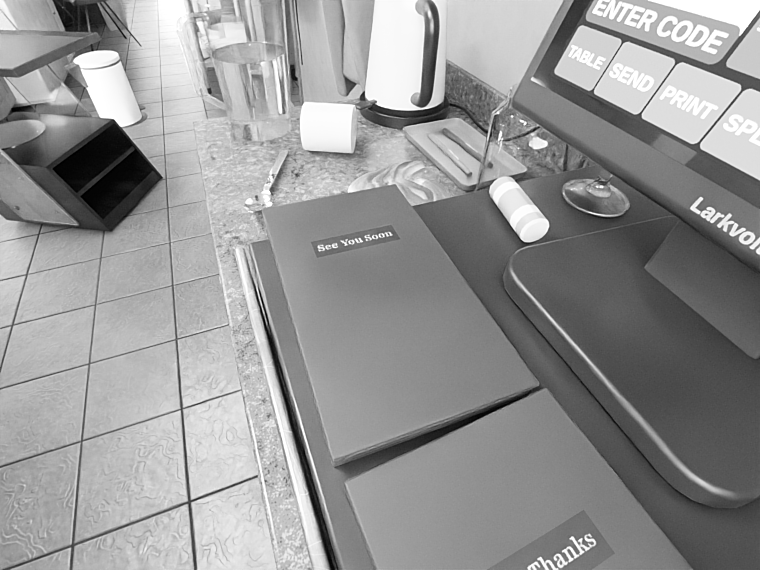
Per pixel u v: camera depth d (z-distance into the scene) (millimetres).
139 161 2158
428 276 293
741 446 198
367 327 259
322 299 275
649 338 245
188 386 1357
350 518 191
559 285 276
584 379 239
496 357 245
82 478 1137
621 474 208
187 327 1534
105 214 1900
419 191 503
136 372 1389
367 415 216
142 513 1080
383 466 198
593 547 174
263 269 311
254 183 595
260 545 1038
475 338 255
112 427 1247
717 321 251
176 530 1055
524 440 209
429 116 727
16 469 1146
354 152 669
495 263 323
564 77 262
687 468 190
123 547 1022
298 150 669
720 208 190
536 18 608
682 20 201
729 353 239
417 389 228
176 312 1584
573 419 230
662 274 279
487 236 347
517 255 297
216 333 1517
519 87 295
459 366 240
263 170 621
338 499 197
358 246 314
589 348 239
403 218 342
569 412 233
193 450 1206
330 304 272
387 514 182
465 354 246
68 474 1143
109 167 1946
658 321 255
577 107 255
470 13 747
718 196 191
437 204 379
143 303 1612
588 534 178
